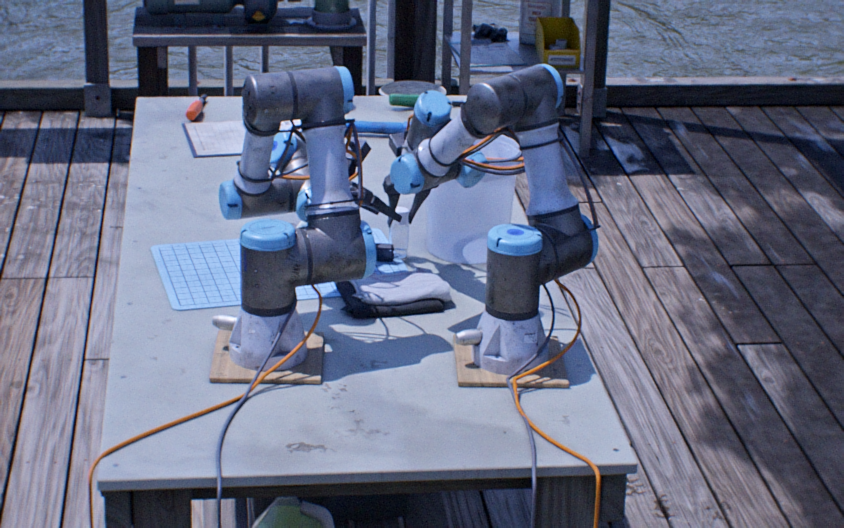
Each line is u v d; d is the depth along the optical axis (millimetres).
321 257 2895
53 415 4710
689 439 4699
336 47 6555
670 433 4727
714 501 4406
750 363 5136
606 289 5631
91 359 5033
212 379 2876
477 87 2884
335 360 2970
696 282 5680
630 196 6370
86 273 5582
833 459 4624
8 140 6713
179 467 2624
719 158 6781
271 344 2895
